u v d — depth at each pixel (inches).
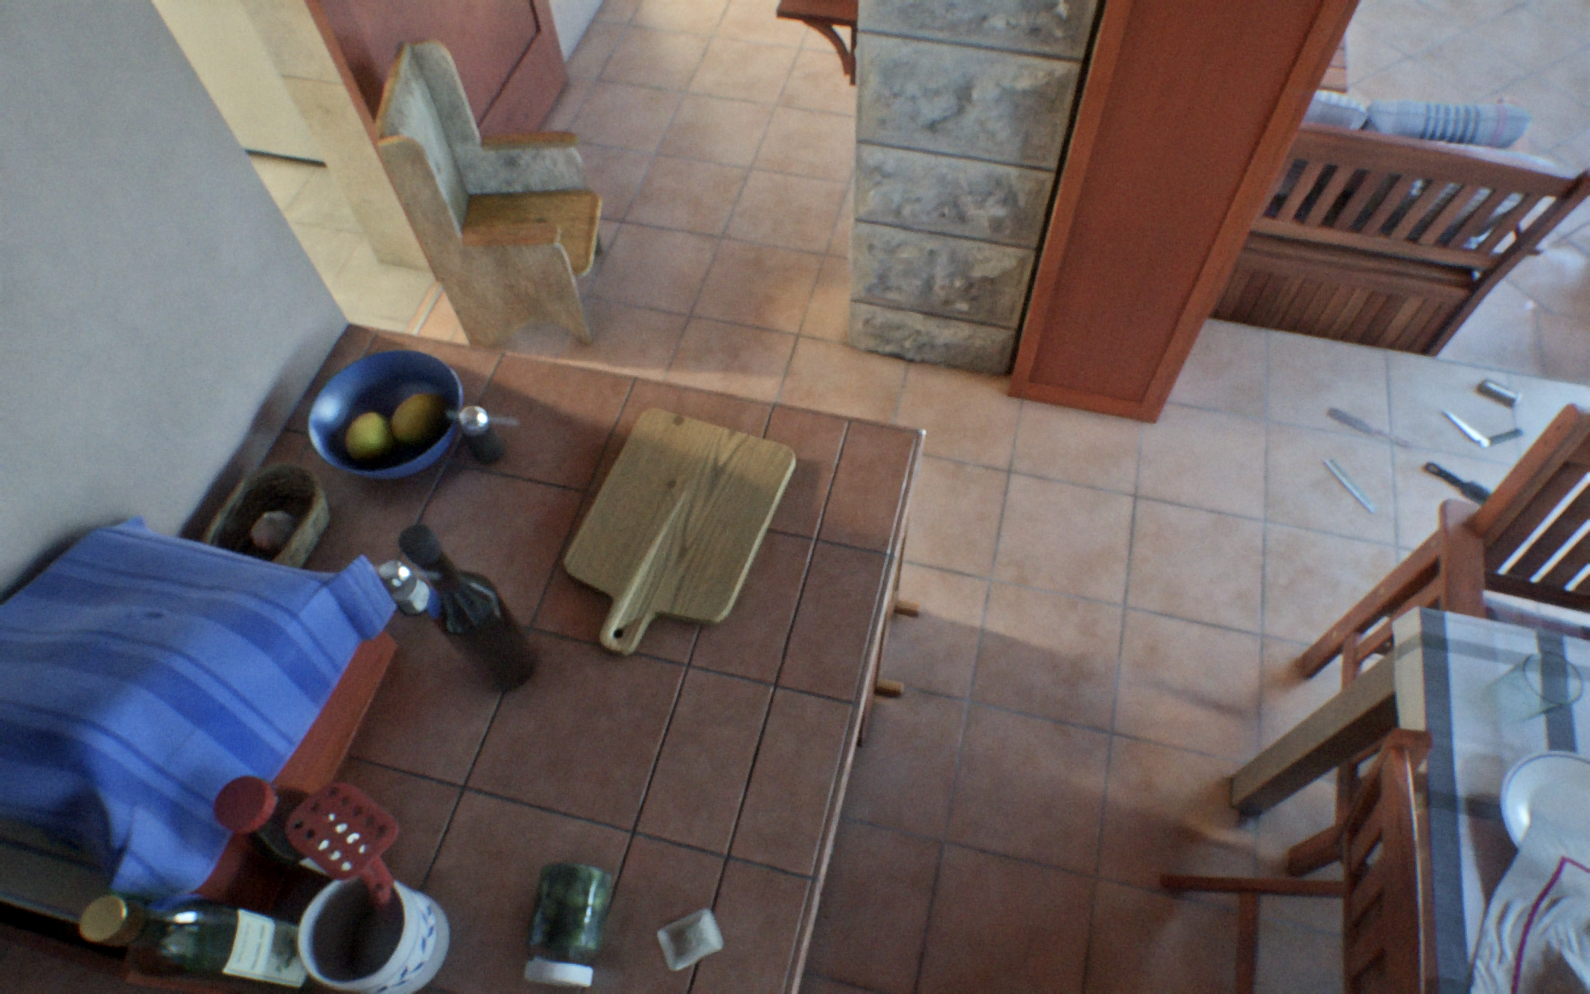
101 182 38.51
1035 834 79.95
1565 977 45.39
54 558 39.87
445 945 38.33
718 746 42.78
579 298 101.22
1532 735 51.77
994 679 86.75
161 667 33.93
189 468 46.07
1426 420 99.77
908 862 79.06
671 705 43.76
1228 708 84.94
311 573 39.21
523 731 43.27
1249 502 95.30
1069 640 88.46
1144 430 99.80
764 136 123.48
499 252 94.73
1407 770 47.08
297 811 31.21
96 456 40.87
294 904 39.72
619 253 113.71
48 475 38.84
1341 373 103.01
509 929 39.12
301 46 88.85
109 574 38.33
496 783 42.12
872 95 78.34
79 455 40.05
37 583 37.87
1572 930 46.83
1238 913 76.51
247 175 45.86
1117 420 100.49
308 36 87.67
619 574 46.28
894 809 81.22
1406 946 42.37
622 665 44.76
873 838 80.07
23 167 35.34
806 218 115.96
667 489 48.60
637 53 132.62
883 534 47.92
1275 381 102.63
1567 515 61.92
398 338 54.84
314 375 53.62
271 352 49.92
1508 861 48.58
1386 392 101.65
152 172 40.72
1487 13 152.09
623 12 137.42
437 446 47.73
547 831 41.05
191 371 44.99
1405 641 55.98
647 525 47.59
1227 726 84.13
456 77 93.20
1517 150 99.28
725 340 106.79
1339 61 118.82
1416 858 44.11
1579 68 144.95
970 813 80.92
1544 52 147.00
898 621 89.74
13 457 37.23
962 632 89.07
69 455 39.59
